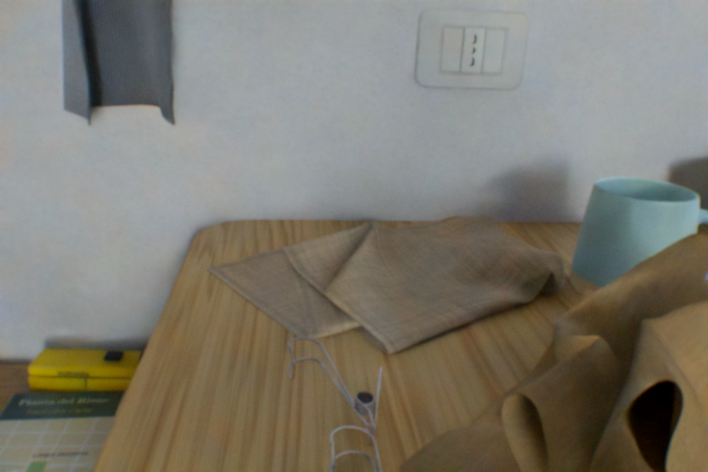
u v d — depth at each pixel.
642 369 0.291
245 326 0.475
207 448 0.343
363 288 0.507
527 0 0.663
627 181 0.566
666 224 0.495
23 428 0.619
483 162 0.720
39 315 0.739
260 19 0.647
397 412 0.380
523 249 0.529
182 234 0.720
